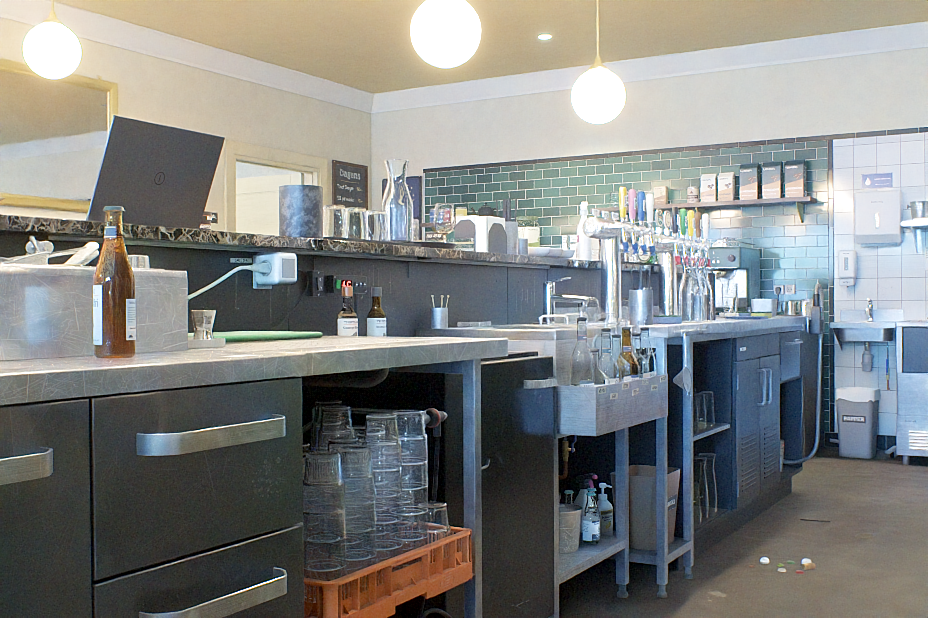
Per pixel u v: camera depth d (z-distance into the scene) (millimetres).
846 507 4943
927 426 6120
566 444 3916
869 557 3971
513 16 6451
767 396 4644
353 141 8733
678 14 6419
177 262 2378
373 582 1878
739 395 4252
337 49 7258
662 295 4788
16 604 1206
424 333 3200
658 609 3330
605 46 7223
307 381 2414
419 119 8700
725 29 6777
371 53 7384
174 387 1414
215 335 2158
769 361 4676
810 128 7063
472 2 6144
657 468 3464
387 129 8869
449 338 2322
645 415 3242
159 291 1732
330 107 8464
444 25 3580
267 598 1515
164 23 6535
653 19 6533
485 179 8372
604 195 7844
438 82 8375
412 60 7607
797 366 5154
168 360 1469
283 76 7850
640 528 3546
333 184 8469
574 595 3501
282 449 1619
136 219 2365
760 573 3758
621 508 3465
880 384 6837
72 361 1456
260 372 1564
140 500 1371
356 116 8771
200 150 2458
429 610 2377
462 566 2146
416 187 8712
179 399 1432
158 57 6856
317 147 8317
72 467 1277
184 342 1780
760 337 4542
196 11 6275
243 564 1541
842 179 6952
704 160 7442
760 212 7239
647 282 4984
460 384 2501
